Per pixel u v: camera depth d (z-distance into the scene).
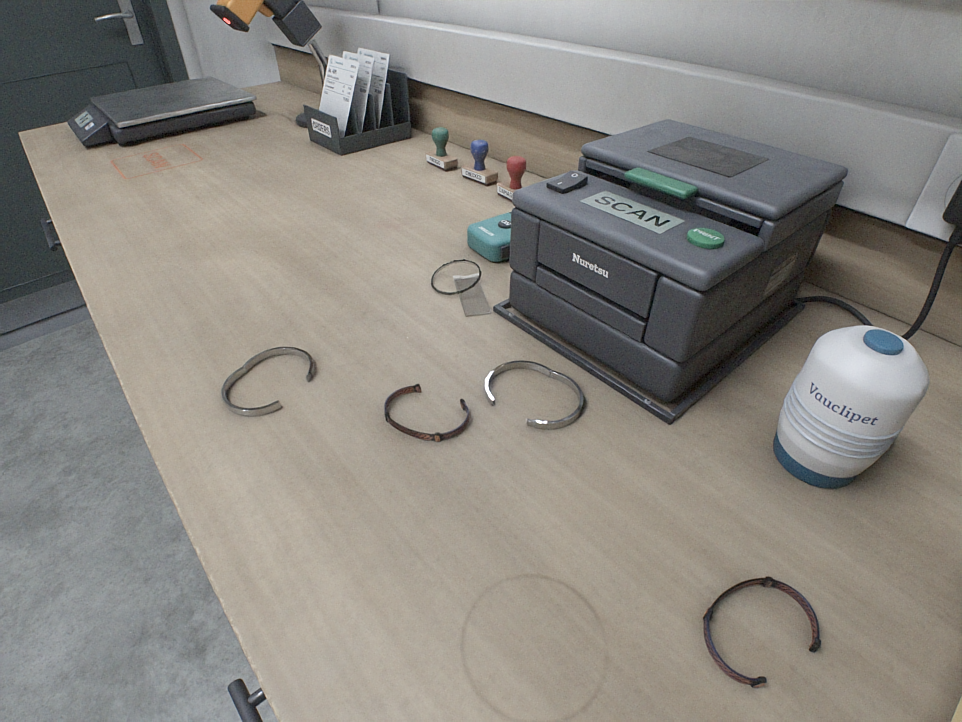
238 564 0.319
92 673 1.065
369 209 0.725
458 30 0.785
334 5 1.089
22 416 1.661
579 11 0.667
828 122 0.468
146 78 1.923
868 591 0.300
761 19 0.514
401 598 0.302
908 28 0.428
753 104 0.512
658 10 0.589
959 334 0.477
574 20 0.678
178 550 1.296
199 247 0.644
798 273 0.482
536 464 0.379
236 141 0.980
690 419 0.412
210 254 0.630
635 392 0.426
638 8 0.606
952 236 0.410
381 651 0.279
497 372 0.452
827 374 0.316
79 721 0.993
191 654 1.102
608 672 0.270
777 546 0.325
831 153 0.477
